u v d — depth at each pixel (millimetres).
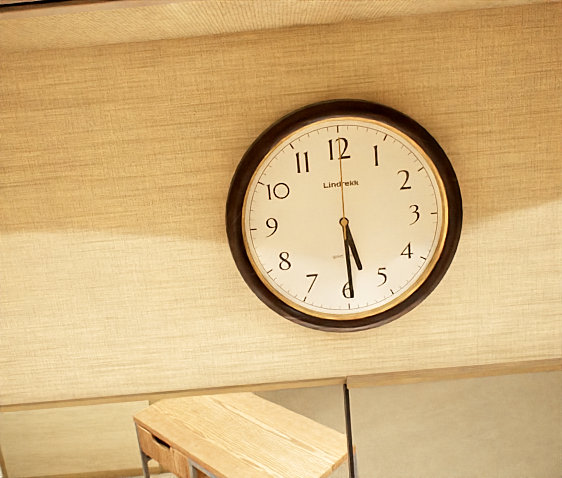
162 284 698
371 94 641
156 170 662
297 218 651
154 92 640
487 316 709
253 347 719
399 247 660
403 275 669
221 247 686
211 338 716
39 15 452
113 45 627
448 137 653
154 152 657
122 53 629
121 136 652
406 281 670
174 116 647
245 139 653
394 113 606
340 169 629
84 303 704
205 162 660
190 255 688
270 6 512
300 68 634
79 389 733
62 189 668
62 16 477
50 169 662
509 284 698
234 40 626
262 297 657
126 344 718
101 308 705
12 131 651
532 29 624
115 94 641
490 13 620
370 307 679
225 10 511
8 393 735
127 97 641
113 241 684
